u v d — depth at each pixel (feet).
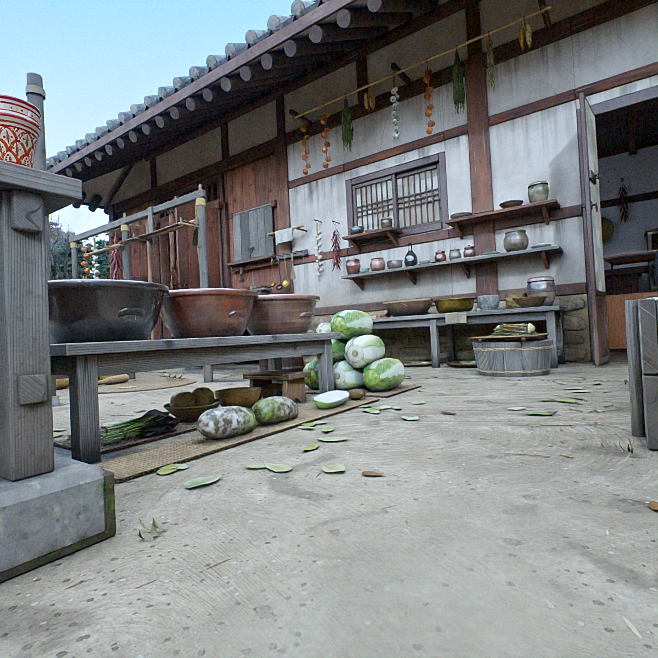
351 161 15.393
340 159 15.724
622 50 10.773
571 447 3.623
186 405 5.545
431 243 13.745
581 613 1.549
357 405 6.065
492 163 12.626
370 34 13.731
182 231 17.501
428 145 13.758
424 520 2.368
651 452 3.382
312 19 11.306
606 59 10.970
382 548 2.083
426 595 1.697
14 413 2.139
